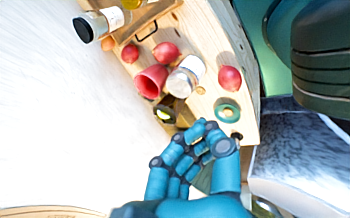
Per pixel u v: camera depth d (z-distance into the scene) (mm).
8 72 329
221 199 60
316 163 633
